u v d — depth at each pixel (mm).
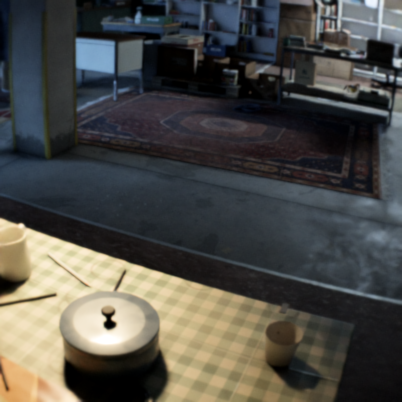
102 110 5075
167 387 763
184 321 932
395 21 7870
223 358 838
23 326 874
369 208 3168
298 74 5859
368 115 5601
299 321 941
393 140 4711
